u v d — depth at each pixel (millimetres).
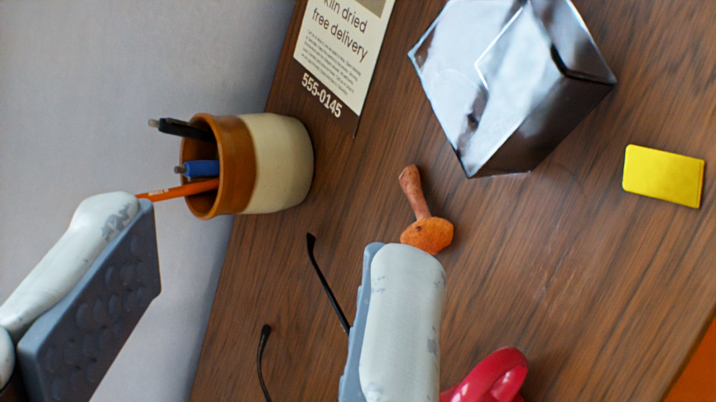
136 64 509
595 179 371
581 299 380
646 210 347
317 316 561
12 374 70
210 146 541
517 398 408
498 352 366
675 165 330
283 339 599
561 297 391
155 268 104
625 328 359
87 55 472
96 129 511
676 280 335
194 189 519
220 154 478
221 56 567
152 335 682
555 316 394
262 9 573
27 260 519
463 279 446
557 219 391
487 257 431
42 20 430
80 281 83
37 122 467
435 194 461
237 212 517
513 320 417
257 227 620
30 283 81
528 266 408
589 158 373
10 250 501
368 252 95
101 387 662
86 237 90
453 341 454
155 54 518
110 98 507
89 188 534
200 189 522
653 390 346
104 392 670
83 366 83
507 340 421
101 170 534
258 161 505
